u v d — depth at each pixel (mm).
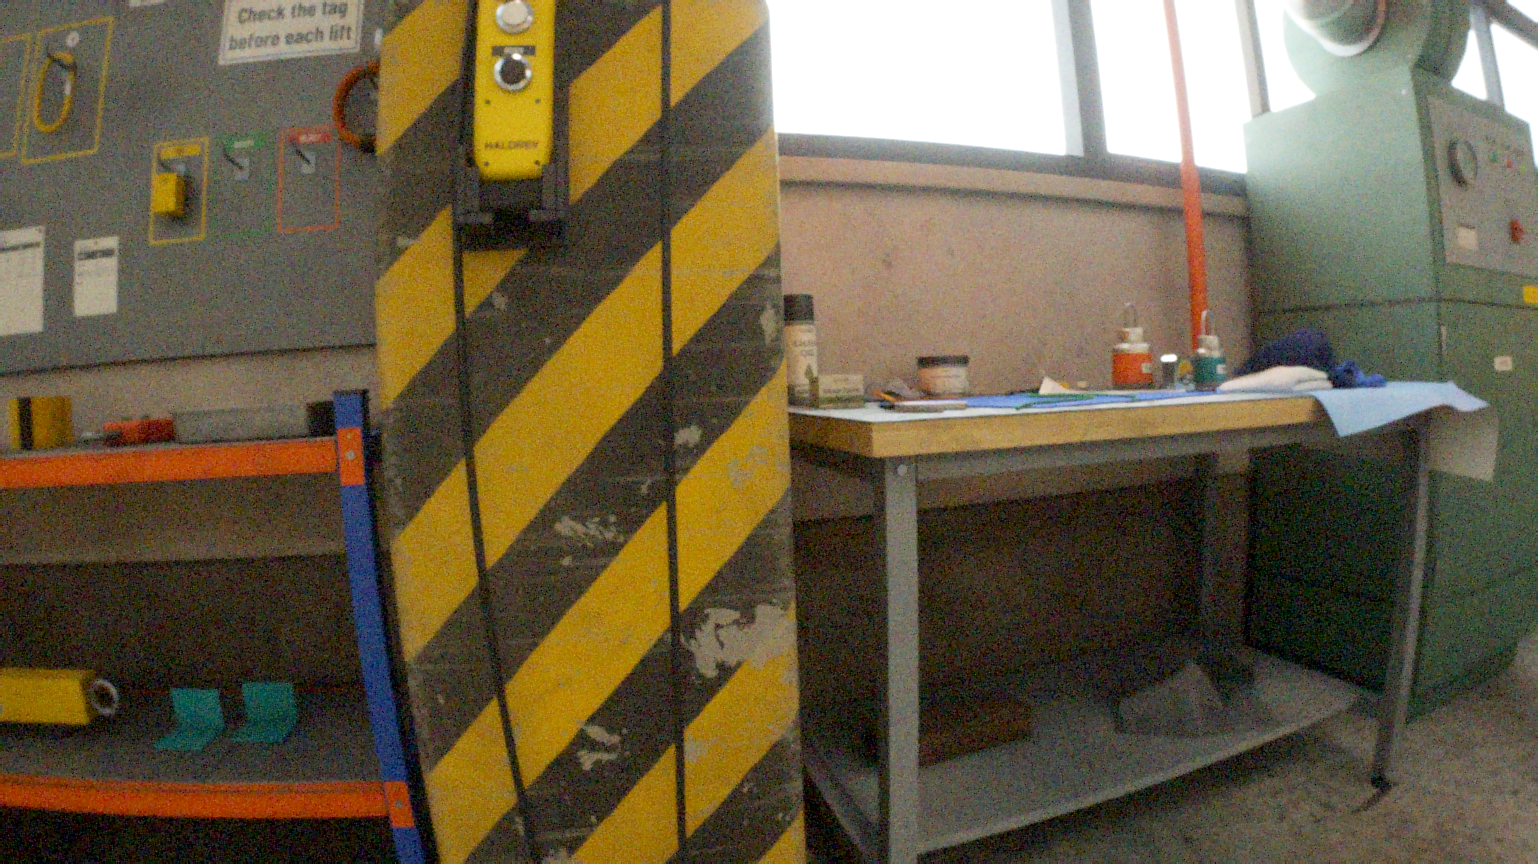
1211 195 1833
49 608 1184
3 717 912
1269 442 1067
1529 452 1513
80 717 962
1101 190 1735
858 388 1209
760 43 755
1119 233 1794
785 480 785
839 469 1051
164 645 1262
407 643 691
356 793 967
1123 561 1837
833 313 1606
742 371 766
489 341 700
